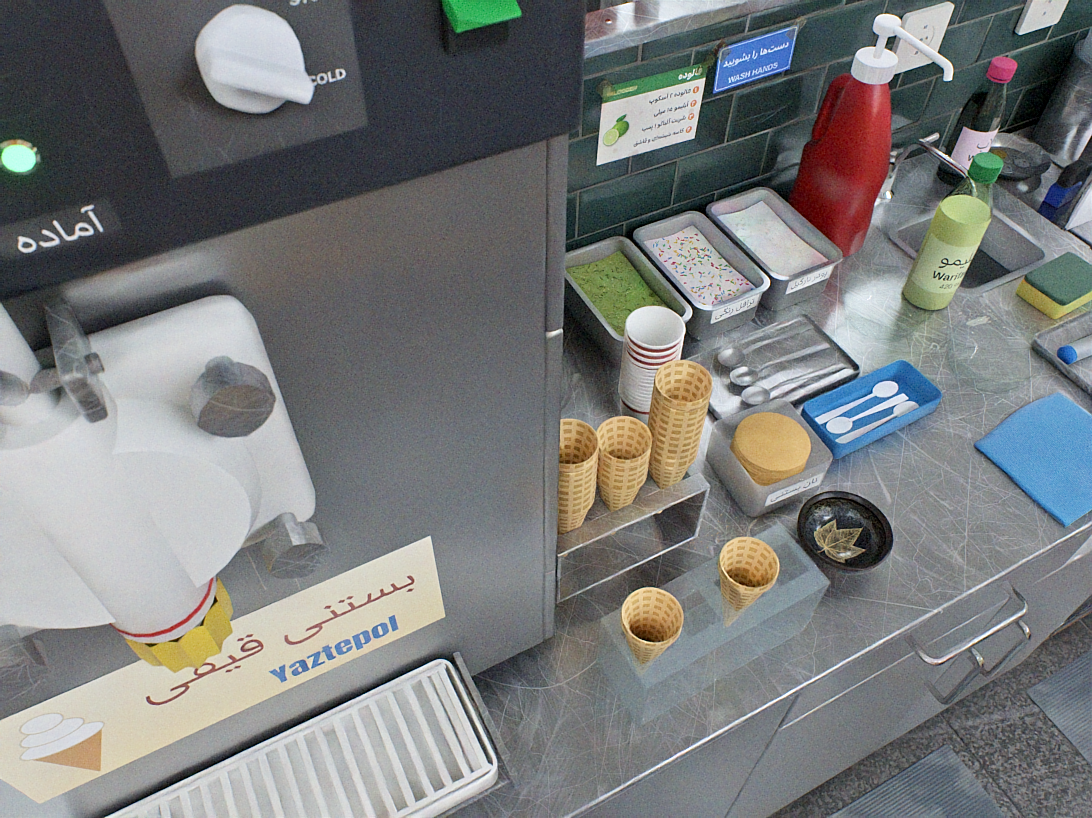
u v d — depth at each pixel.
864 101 1.056
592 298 1.092
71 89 0.277
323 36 0.302
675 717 0.796
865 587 0.881
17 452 0.311
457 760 0.664
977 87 1.350
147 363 0.345
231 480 0.379
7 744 0.524
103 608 0.398
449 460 0.535
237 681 0.598
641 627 0.757
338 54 0.309
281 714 0.663
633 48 0.992
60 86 0.275
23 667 0.391
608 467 0.774
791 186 1.303
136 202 0.313
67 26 0.264
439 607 0.662
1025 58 1.356
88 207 0.306
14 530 0.341
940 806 1.570
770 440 0.925
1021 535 0.920
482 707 0.701
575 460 0.780
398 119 0.340
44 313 0.340
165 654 0.438
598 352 1.092
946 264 1.077
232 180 0.325
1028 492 0.949
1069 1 1.308
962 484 0.962
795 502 0.947
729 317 1.089
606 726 0.791
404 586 0.615
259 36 0.283
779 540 0.916
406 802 0.669
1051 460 0.977
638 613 0.744
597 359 1.084
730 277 1.116
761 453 0.914
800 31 1.093
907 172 1.336
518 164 0.399
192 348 0.350
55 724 0.533
